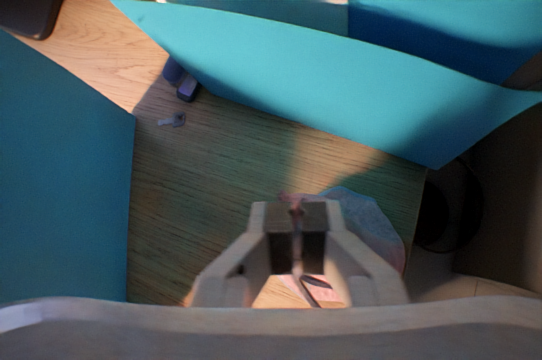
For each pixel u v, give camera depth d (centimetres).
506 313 5.1
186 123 45.0
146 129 46.6
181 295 39.8
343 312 5.6
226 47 25.6
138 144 46.4
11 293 26.7
